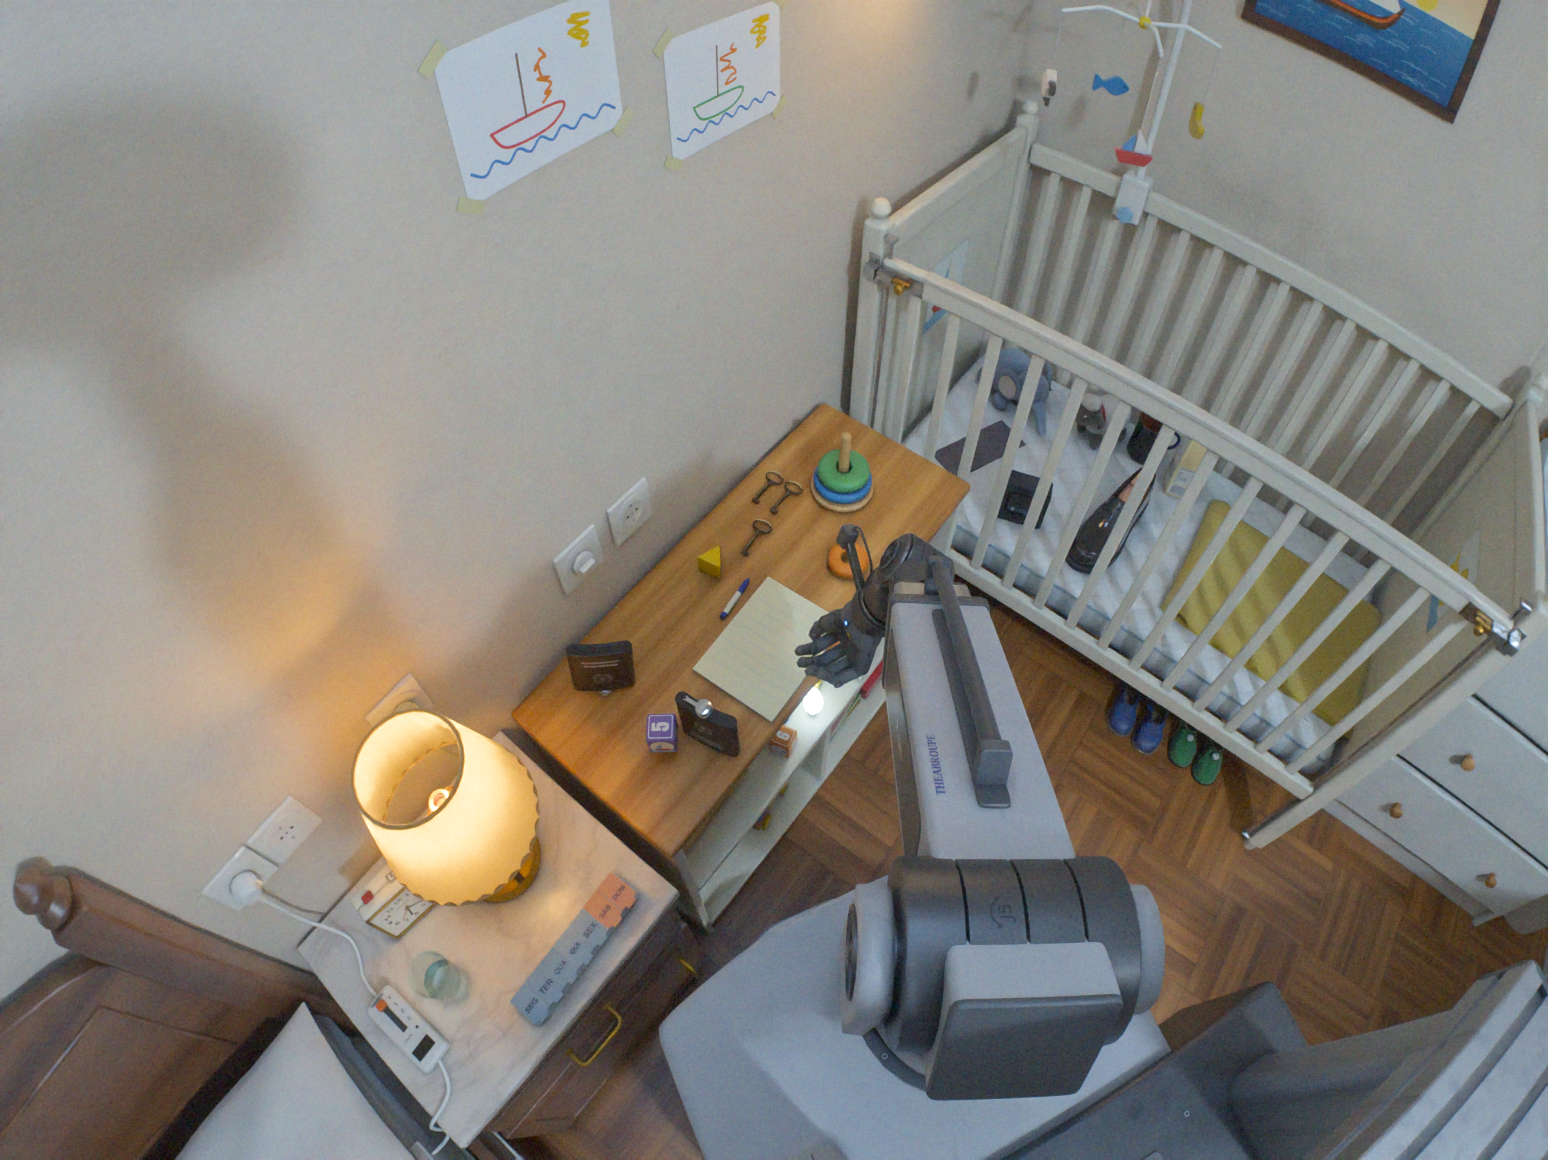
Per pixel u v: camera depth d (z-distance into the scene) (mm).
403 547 831
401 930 978
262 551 669
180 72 387
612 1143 1334
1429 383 1290
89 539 504
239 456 601
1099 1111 479
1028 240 1761
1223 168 1329
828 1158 389
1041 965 372
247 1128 758
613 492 1120
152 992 699
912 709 574
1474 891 1387
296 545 702
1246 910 1548
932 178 1410
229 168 462
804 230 1161
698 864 1305
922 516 1347
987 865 428
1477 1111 234
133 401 489
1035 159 1538
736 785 1363
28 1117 559
